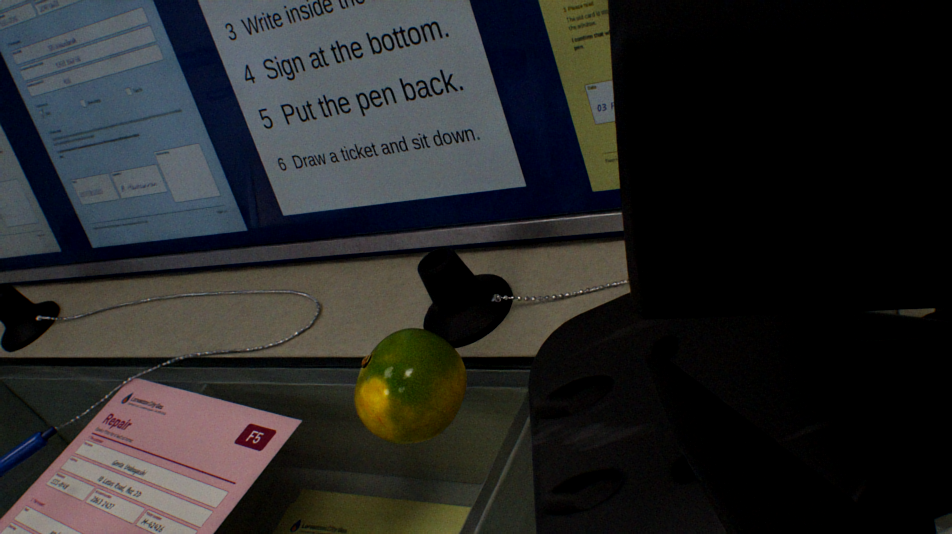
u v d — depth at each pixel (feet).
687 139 0.252
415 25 2.044
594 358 0.498
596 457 0.463
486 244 2.210
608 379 0.494
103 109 2.692
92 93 2.686
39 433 2.451
